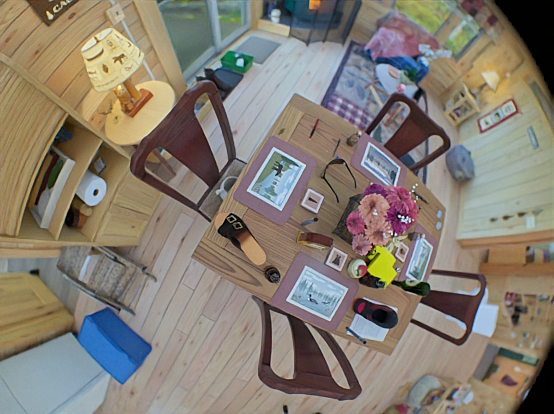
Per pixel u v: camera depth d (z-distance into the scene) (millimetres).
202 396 1311
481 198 1092
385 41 1242
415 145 686
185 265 1462
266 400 1300
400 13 866
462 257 1405
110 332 1167
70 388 706
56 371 739
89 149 658
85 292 1150
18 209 374
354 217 546
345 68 1685
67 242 689
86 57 428
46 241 549
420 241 703
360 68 1694
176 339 1388
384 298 684
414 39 1051
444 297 677
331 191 741
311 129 774
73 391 703
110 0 365
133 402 1277
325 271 700
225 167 1072
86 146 661
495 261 1107
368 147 759
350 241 717
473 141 1256
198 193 1525
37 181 571
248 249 640
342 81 1654
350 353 1344
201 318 1411
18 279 1097
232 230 624
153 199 1362
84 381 887
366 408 1225
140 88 900
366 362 1322
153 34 820
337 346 702
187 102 525
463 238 1301
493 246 866
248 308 1418
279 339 1386
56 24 234
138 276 1453
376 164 749
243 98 1630
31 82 212
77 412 626
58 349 963
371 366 1311
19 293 958
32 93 247
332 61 1710
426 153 1552
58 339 1063
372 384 1276
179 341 1386
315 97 1630
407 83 1094
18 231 390
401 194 450
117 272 1304
